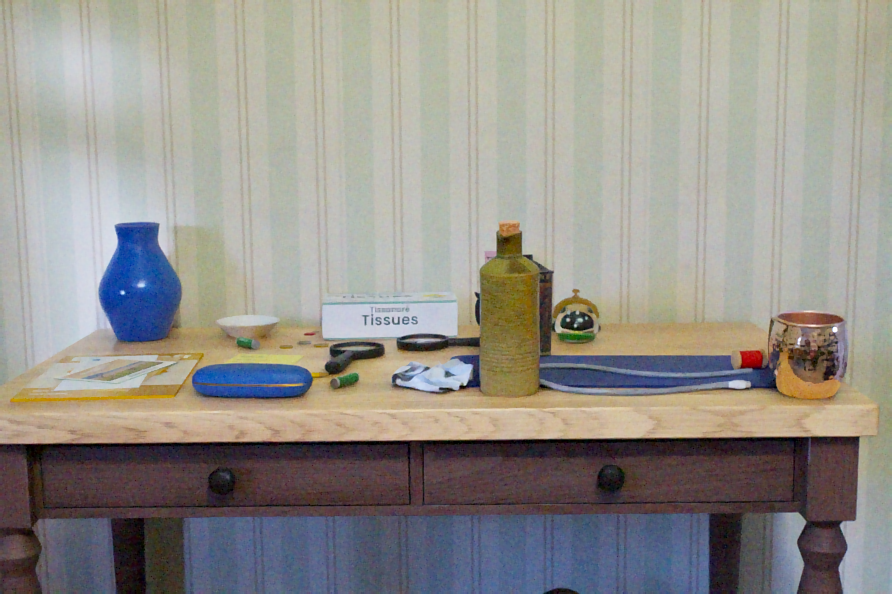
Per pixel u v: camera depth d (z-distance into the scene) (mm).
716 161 2012
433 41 1987
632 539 2113
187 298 2058
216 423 1442
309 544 2122
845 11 1972
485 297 1483
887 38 1978
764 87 1992
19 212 2039
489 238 2036
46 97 2009
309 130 2012
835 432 1434
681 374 1569
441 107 2003
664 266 2039
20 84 2006
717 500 1488
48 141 2020
